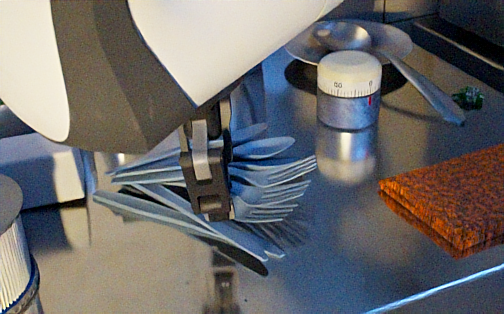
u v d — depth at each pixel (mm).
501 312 547
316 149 651
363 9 927
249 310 470
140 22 206
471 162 609
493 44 911
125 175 575
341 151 647
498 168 598
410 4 988
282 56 842
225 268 508
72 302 481
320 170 619
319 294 482
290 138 643
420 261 510
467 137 664
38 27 204
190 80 237
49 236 545
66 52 206
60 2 191
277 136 674
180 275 502
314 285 490
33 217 567
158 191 573
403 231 541
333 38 864
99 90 216
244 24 240
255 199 568
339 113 673
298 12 259
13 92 232
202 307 473
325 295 481
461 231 522
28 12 202
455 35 941
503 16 854
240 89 765
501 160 609
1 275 456
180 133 464
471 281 495
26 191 565
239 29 240
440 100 703
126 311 472
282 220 556
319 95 684
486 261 509
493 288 510
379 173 613
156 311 471
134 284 495
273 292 485
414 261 510
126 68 212
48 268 512
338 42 858
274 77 790
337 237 536
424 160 630
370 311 467
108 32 198
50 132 242
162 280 498
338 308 470
